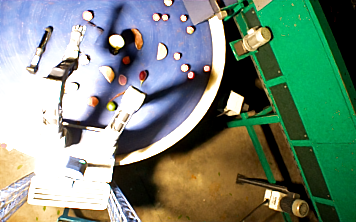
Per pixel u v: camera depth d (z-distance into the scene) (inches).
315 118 70.18
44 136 43.10
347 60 67.29
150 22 75.69
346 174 67.89
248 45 74.62
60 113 41.13
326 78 62.08
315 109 68.96
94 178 55.66
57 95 36.16
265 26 72.66
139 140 69.17
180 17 80.41
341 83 58.94
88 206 52.18
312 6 57.72
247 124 101.18
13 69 58.49
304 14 60.15
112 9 71.22
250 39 73.28
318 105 67.53
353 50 70.06
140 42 72.92
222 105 92.00
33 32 61.51
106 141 47.65
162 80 74.61
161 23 77.21
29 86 59.52
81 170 30.14
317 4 58.75
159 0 78.10
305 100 70.84
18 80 58.65
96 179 55.83
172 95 75.27
